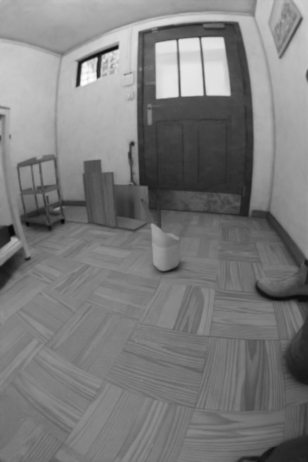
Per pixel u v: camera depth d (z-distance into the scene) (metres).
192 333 0.487
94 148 1.756
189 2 0.664
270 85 1.030
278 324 0.464
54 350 0.384
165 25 0.985
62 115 1.709
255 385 0.286
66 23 0.727
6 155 0.629
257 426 0.169
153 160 1.627
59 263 0.861
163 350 0.431
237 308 0.569
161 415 0.242
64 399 0.241
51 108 1.623
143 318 0.551
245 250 0.967
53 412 0.192
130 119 1.531
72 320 0.515
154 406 0.266
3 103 0.963
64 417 0.190
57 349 0.390
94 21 0.850
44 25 0.600
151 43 1.133
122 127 1.584
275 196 1.293
